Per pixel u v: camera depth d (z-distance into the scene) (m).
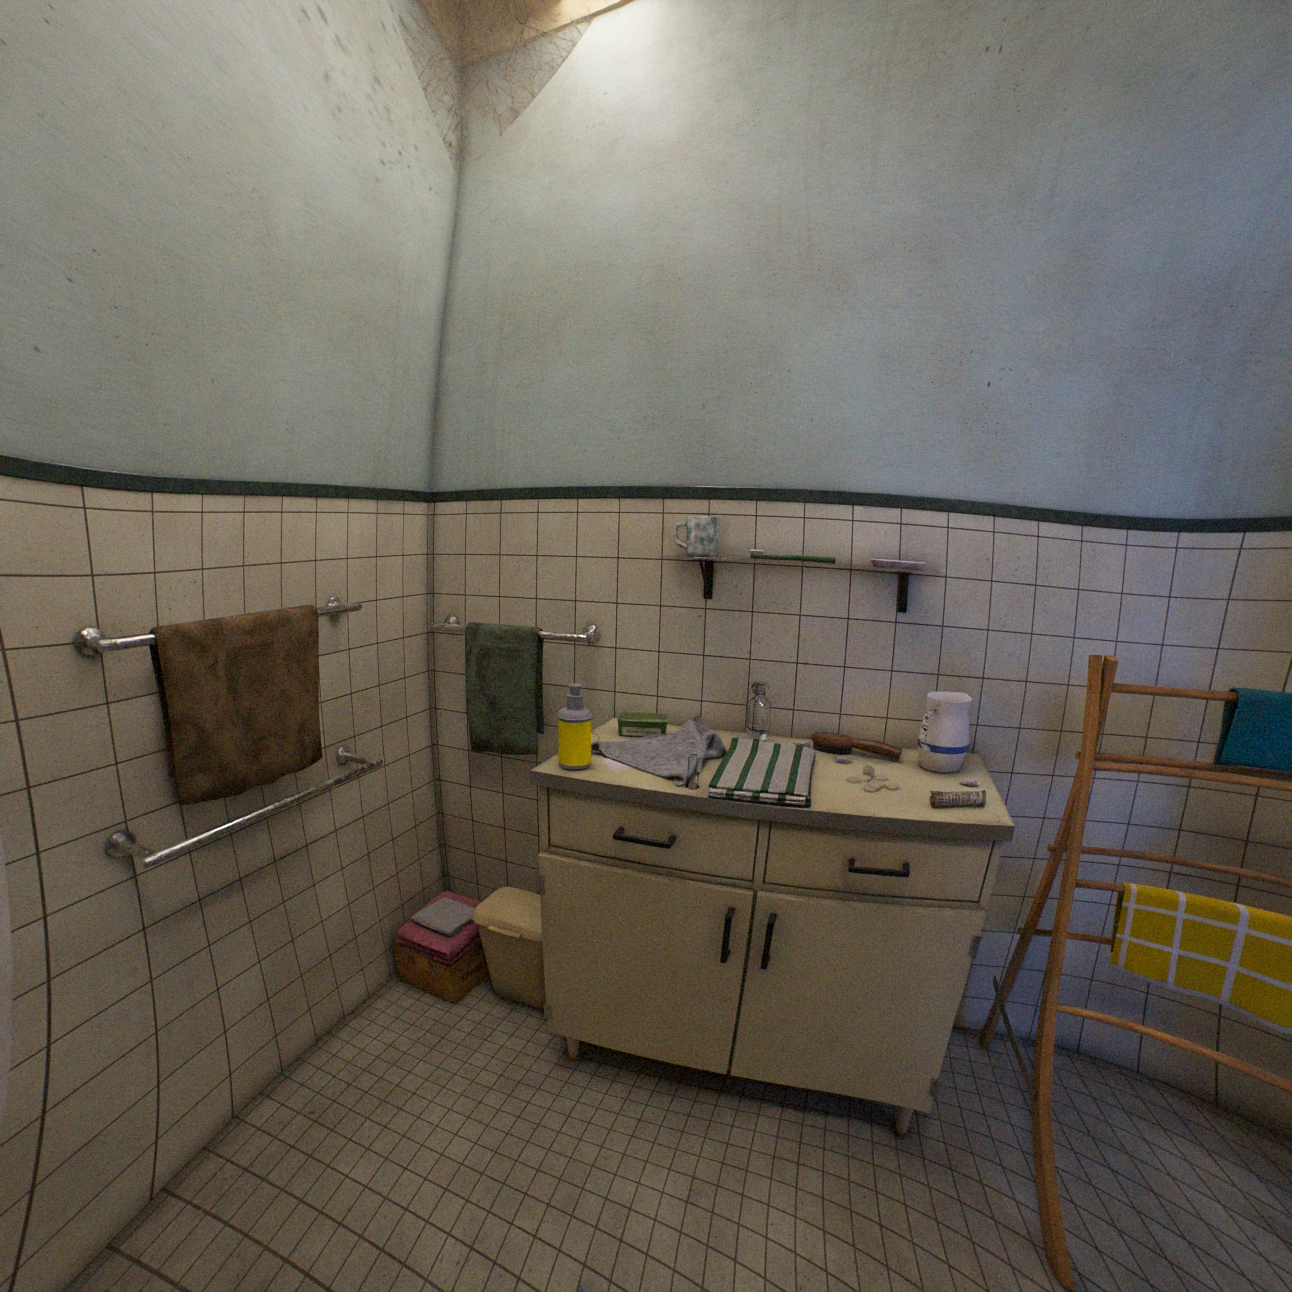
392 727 1.656
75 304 0.812
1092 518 1.192
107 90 0.863
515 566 1.673
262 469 1.163
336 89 1.181
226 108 0.990
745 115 1.306
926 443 1.310
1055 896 1.319
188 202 0.934
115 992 0.914
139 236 0.875
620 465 1.552
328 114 1.165
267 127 1.050
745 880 1.140
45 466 0.779
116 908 0.901
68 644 0.817
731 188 1.349
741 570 1.485
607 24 1.383
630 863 1.208
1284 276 1.053
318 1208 0.985
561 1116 1.191
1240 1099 1.258
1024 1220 1.017
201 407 0.993
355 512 1.453
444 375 1.680
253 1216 0.985
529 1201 0.994
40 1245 0.922
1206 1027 1.251
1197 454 1.112
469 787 1.823
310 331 1.213
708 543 1.402
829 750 1.373
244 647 1.070
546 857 1.245
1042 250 1.150
